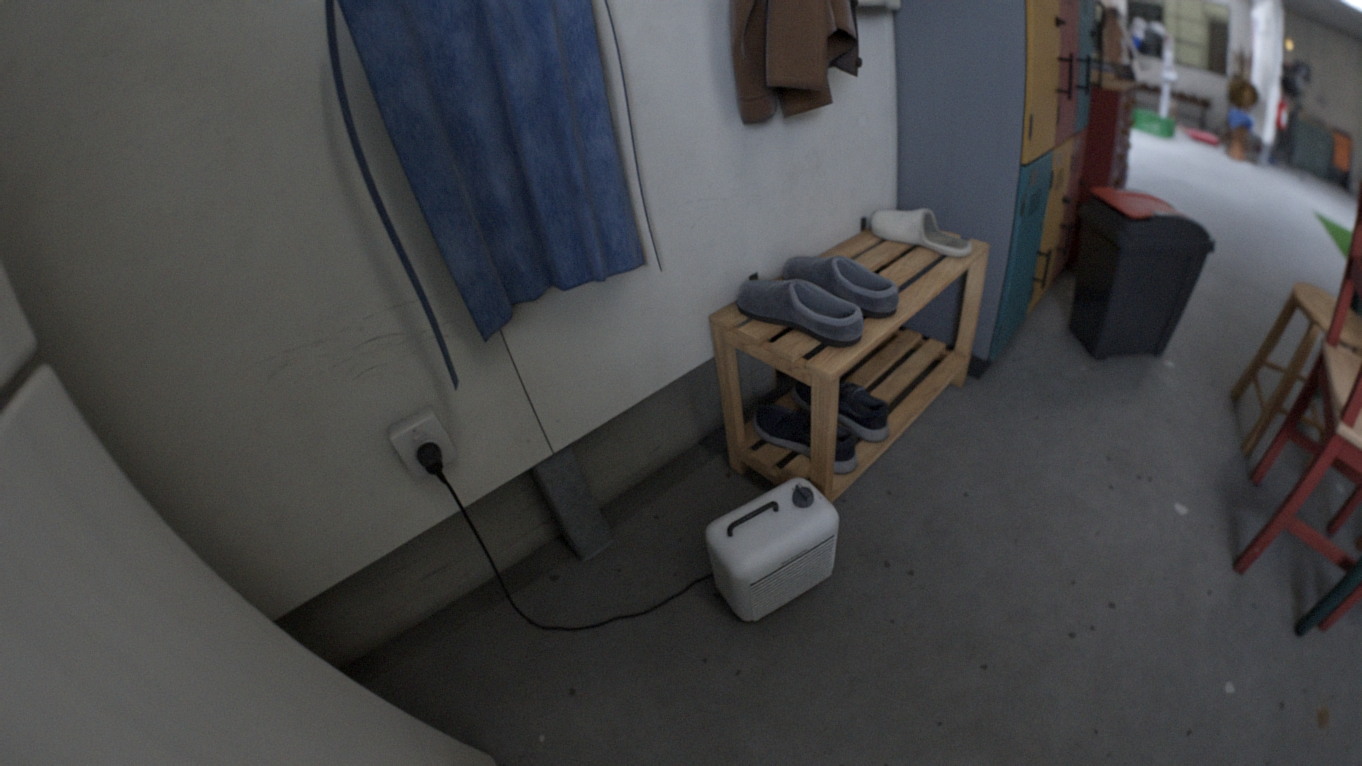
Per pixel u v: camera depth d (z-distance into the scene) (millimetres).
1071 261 1704
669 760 656
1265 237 1745
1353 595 287
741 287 935
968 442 1119
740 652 809
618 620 897
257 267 442
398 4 381
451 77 464
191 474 440
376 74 398
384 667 818
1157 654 561
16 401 112
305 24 370
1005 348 1386
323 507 591
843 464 973
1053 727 546
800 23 609
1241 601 541
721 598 910
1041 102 875
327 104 429
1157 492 839
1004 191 985
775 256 1013
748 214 919
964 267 973
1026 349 1363
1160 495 830
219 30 304
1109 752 464
